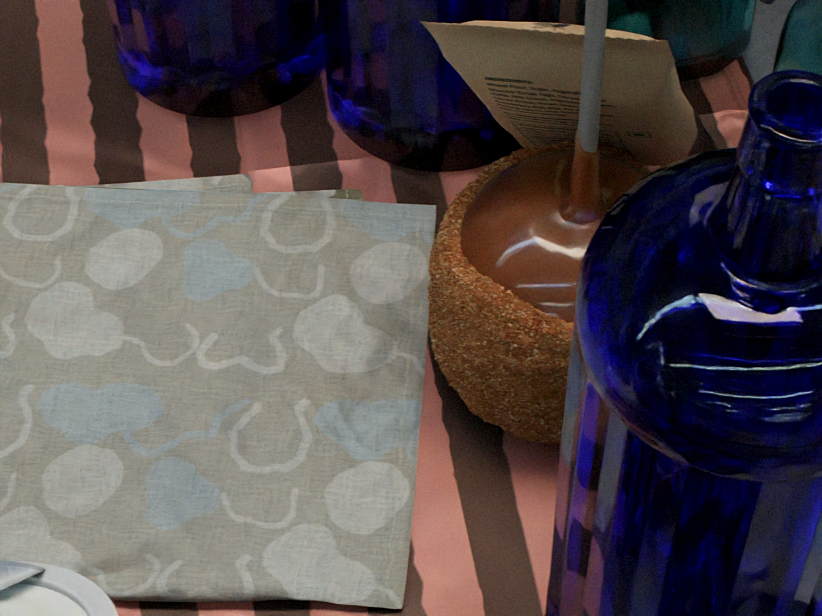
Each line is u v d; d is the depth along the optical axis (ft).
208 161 2.520
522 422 2.136
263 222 2.427
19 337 2.379
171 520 2.200
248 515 2.189
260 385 2.287
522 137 2.208
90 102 2.611
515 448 2.206
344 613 2.115
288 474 2.212
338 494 2.195
